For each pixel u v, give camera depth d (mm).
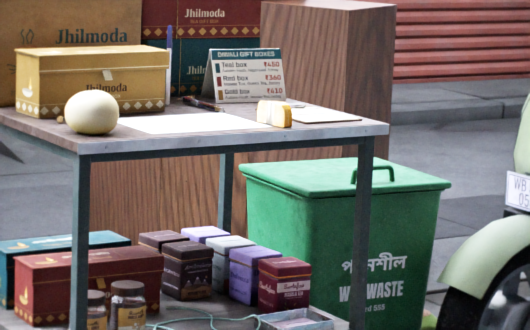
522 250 3418
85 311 2608
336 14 4309
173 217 4681
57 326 2870
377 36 4454
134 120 2762
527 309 3479
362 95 4421
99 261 2900
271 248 3435
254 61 3062
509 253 3359
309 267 2987
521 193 3500
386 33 4500
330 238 3308
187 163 4629
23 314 2890
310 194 3245
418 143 7183
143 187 4723
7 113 2786
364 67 4409
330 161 3591
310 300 3326
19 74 2785
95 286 2906
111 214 4799
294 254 3346
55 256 2924
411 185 3363
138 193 4736
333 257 3323
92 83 2788
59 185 5897
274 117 2768
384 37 4493
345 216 3313
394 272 3409
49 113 2748
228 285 3130
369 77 4444
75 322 2603
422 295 3461
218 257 3134
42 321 2863
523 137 3573
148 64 2843
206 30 3097
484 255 3349
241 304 3068
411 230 3404
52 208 5496
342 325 2953
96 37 2939
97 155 2572
